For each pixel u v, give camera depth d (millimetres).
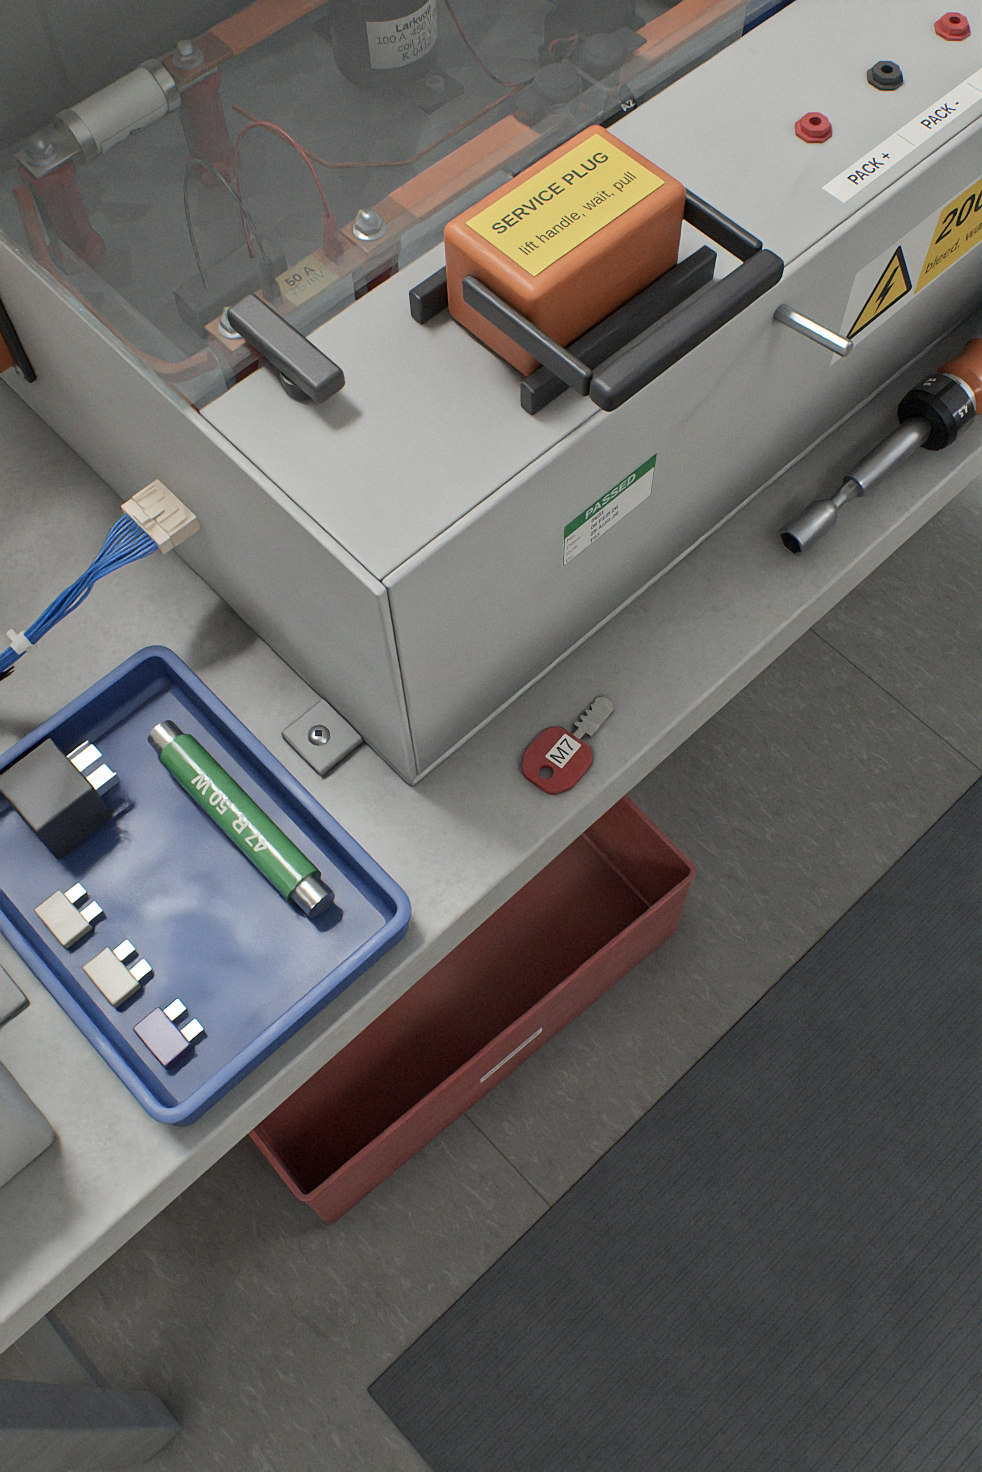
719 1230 1222
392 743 515
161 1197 488
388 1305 1201
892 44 517
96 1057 495
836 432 612
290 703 556
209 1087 468
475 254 421
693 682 558
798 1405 1158
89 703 534
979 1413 1153
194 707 551
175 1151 480
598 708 551
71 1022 501
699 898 1360
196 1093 467
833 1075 1279
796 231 476
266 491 432
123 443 532
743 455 550
